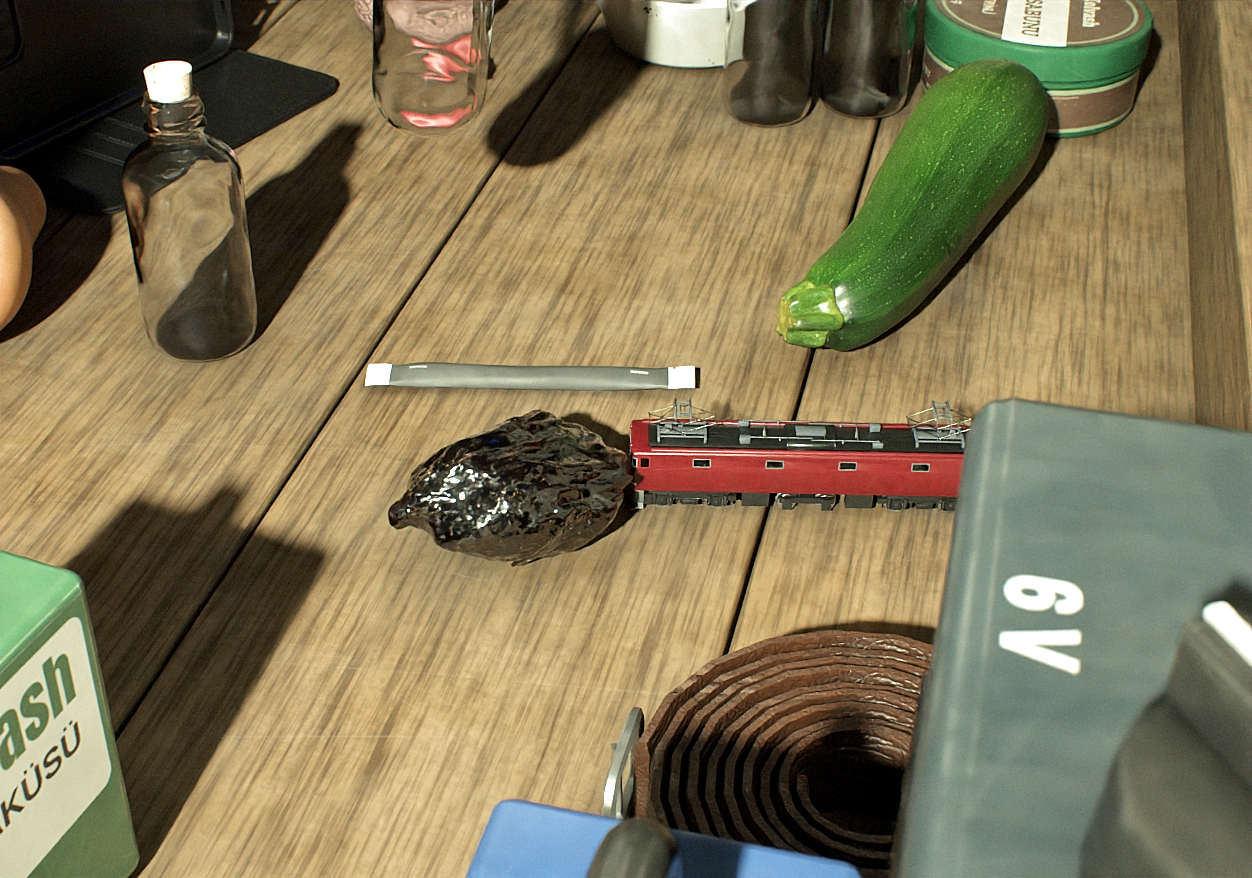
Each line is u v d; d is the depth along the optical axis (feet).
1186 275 2.225
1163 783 0.580
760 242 2.281
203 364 2.033
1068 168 2.465
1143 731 0.600
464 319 2.119
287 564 1.742
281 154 2.473
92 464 1.873
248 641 1.649
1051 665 0.704
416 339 2.081
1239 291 1.756
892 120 2.584
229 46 2.702
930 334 2.103
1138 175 2.451
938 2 2.584
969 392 2.003
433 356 2.052
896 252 2.030
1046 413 0.850
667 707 1.451
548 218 2.327
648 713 1.578
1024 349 2.078
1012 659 0.707
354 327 2.102
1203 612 0.731
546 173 2.433
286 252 2.247
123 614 1.678
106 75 2.550
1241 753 0.573
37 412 1.951
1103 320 2.134
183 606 1.689
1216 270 1.954
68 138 2.486
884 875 1.317
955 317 2.135
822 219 2.333
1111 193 2.405
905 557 1.761
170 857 1.435
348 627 1.667
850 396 1.993
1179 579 0.749
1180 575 0.751
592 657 1.637
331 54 2.758
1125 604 0.735
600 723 1.567
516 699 1.591
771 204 2.366
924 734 0.696
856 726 1.435
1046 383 2.020
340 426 1.935
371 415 1.953
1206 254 2.064
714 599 1.706
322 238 2.277
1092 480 0.806
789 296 1.985
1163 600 0.738
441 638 1.656
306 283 2.184
